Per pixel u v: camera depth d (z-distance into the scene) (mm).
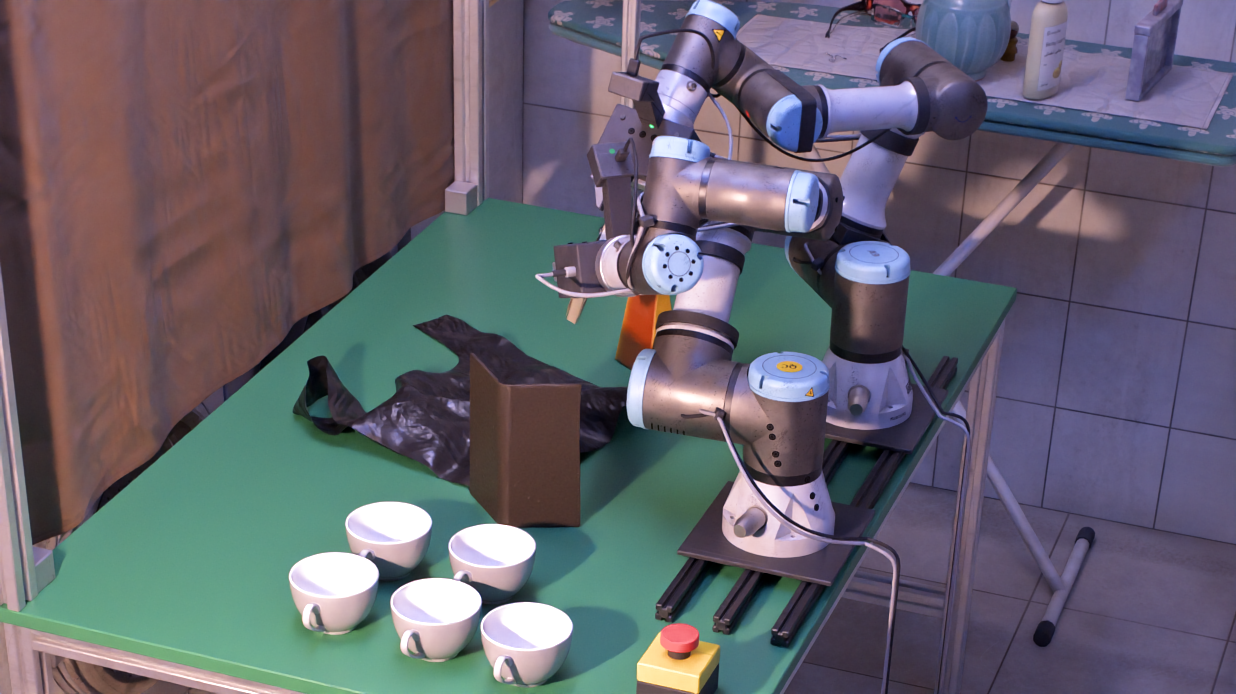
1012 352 4368
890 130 3074
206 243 3092
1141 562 4346
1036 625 4160
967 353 3362
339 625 2696
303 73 3231
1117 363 4311
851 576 2948
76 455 2872
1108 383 4336
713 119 4338
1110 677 4032
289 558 2855
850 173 3111
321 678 2647
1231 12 3946
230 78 3039
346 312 3415
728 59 2961
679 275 2640
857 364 3082
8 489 2665
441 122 3649
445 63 3615
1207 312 4209
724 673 2677
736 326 3413
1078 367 4340
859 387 3083
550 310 3439
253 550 2868
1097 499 4455
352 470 3036
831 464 3040
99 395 2916
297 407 3124
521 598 2796
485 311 3431
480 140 3691
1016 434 4445
